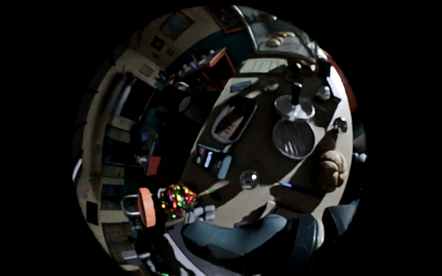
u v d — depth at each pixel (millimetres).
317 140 133
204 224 68
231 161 251
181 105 1164
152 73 1666
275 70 205
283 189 165
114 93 974
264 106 225
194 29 470
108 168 1569
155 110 2473
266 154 204
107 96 851
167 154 1331
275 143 178
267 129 212
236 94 287
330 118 105
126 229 1300
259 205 186
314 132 127
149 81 1761
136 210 1497
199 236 55
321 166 101
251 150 226
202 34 595
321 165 101
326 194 95
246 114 249
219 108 315
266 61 229
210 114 334
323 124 122
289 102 175
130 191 1960
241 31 429
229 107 285
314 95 133
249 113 240
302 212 123
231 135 260
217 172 228
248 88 264
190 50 1021
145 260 507
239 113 258
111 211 867
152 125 2631
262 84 237
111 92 910
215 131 293
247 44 645
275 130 196
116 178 1844
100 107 785
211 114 331
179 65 1582
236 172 237
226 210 227
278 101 194
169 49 958
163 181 2138
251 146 228
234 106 274
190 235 59
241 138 248
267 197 181
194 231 61
